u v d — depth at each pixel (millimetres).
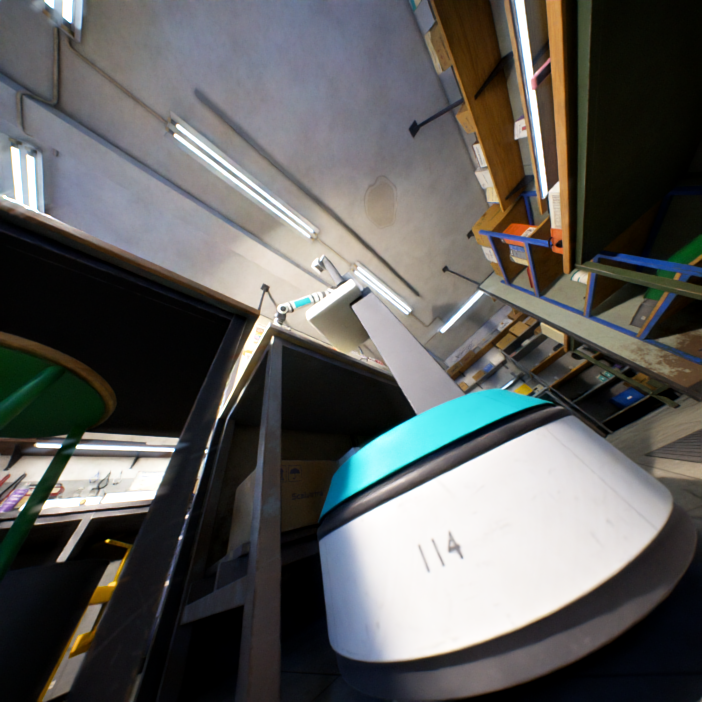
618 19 404
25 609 273
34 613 277
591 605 122
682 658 119
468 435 229
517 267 2058
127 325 453
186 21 1136
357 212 2215
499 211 1684
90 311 409
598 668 138
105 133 1313
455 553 159
